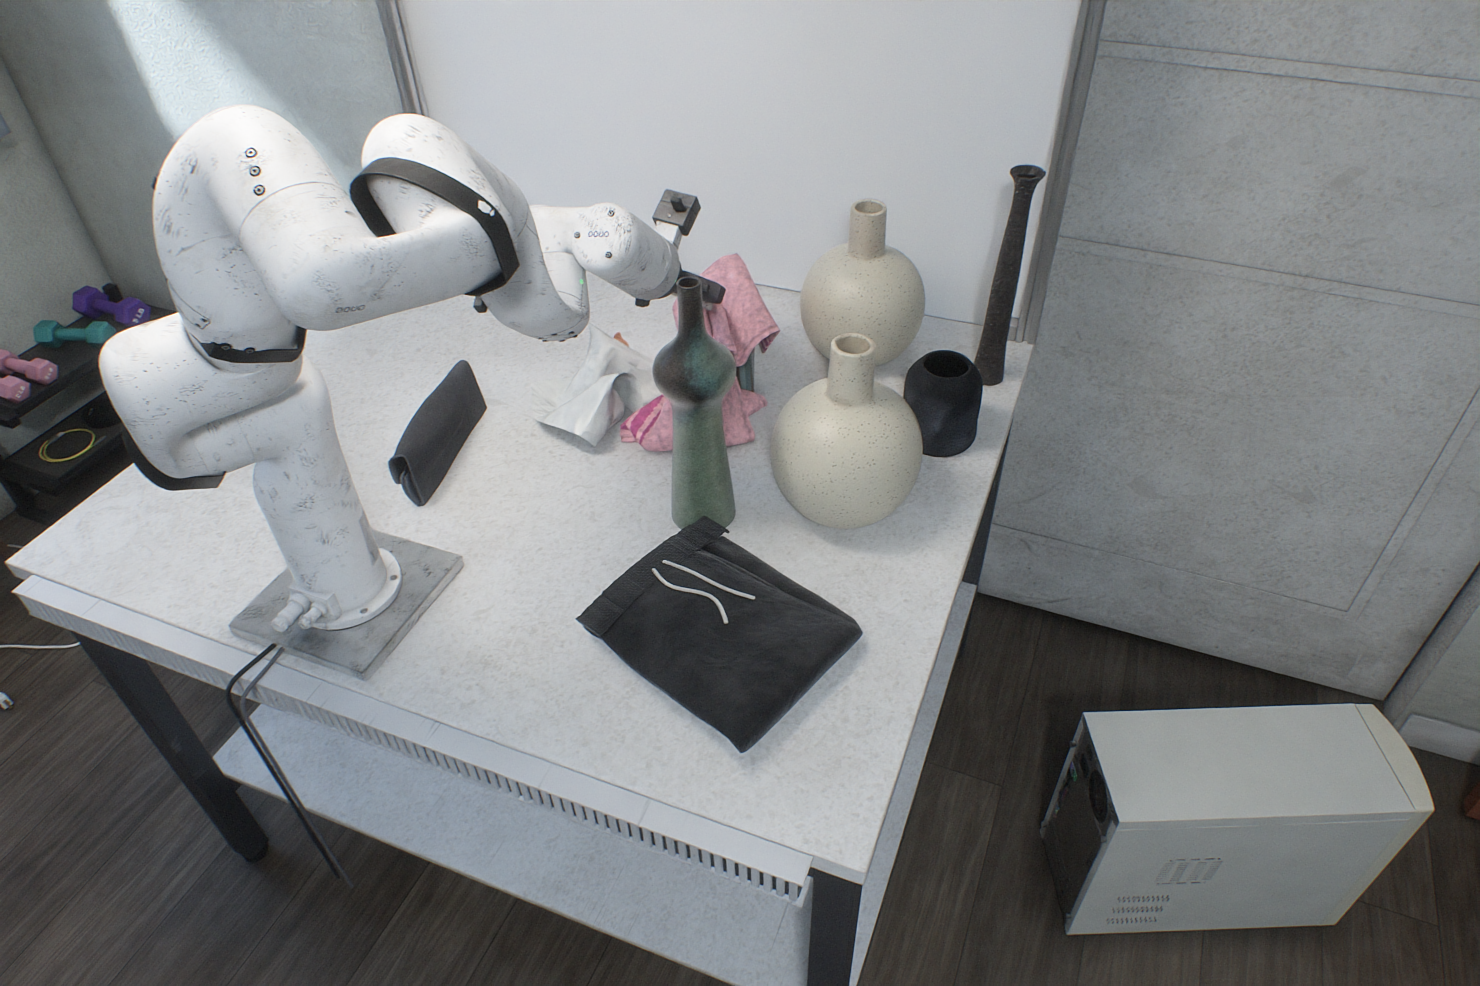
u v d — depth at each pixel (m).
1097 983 1.532
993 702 1.934
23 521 2.391
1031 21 1.252
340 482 1.012
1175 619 1.972
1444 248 1.359
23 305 2.323
